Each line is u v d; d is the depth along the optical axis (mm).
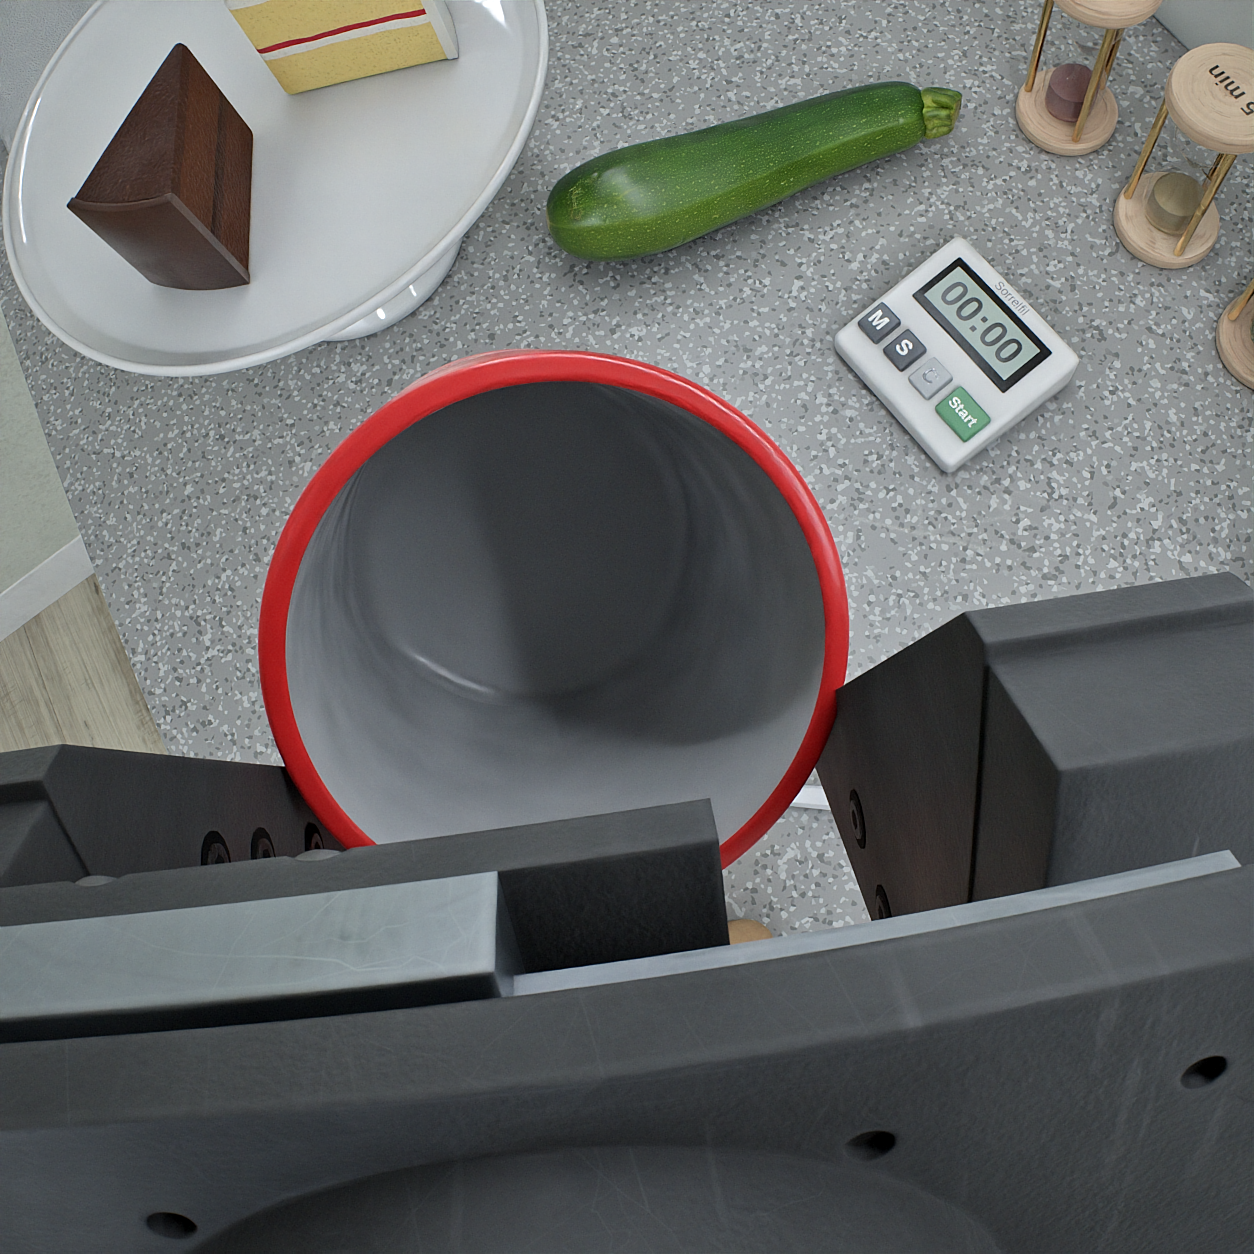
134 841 94
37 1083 51
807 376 467
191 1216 53
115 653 1504
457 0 414
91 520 511
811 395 465
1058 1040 52
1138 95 474
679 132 506
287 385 509
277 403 507
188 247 366
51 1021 56
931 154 483
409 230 390
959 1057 51
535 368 129
